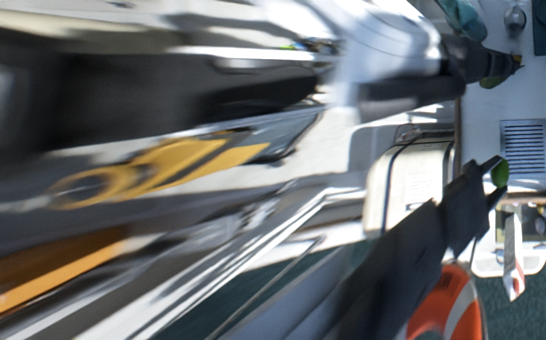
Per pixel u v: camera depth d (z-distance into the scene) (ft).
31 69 0.739
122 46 3.912
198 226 2.717
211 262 3.079
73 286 2.438
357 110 0.357
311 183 4.177
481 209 0.846
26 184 4.221
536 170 1.296
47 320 3.643
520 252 2.357
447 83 0.522
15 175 0.775
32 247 4.148
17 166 0.749
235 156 3.573
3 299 3.713
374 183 2.948
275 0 0.420
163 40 4.148
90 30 3.789
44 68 0.750
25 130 0.738
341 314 0.560
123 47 3.917
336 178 4.177
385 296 0.573
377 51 0.382
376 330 0.552
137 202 4.188
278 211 3.579
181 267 3.000
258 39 4.351
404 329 2.172
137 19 4.376
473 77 0.724
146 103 0.896
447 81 0.527
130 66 0.897
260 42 4.347
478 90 1.337
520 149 1.305
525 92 1.336
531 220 2.776
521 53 1.353
